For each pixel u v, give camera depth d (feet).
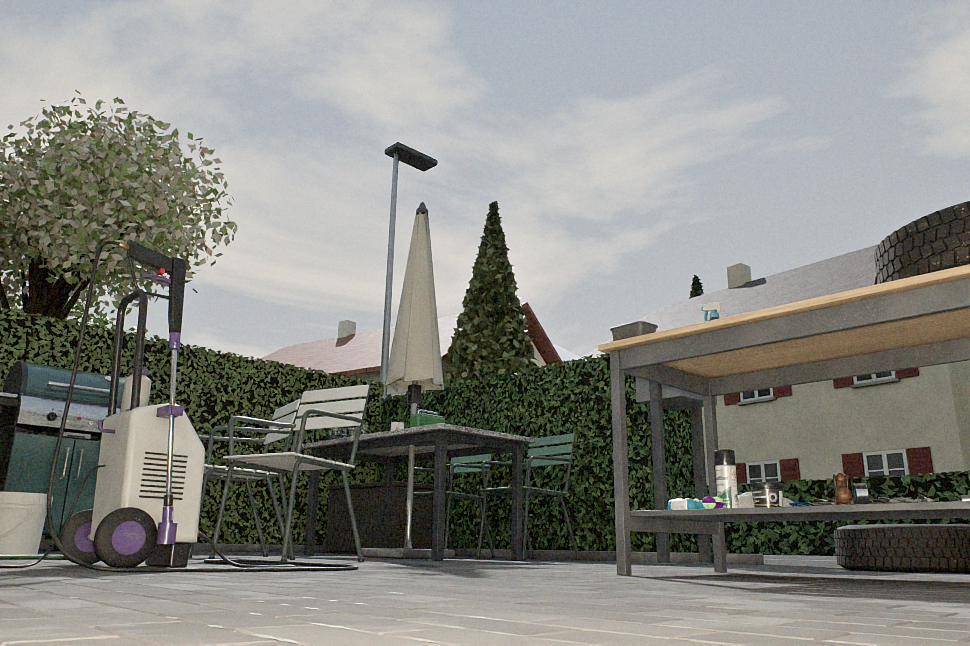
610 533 16.773
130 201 20.962
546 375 19.160
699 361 8.919
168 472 7.203
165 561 7.451
